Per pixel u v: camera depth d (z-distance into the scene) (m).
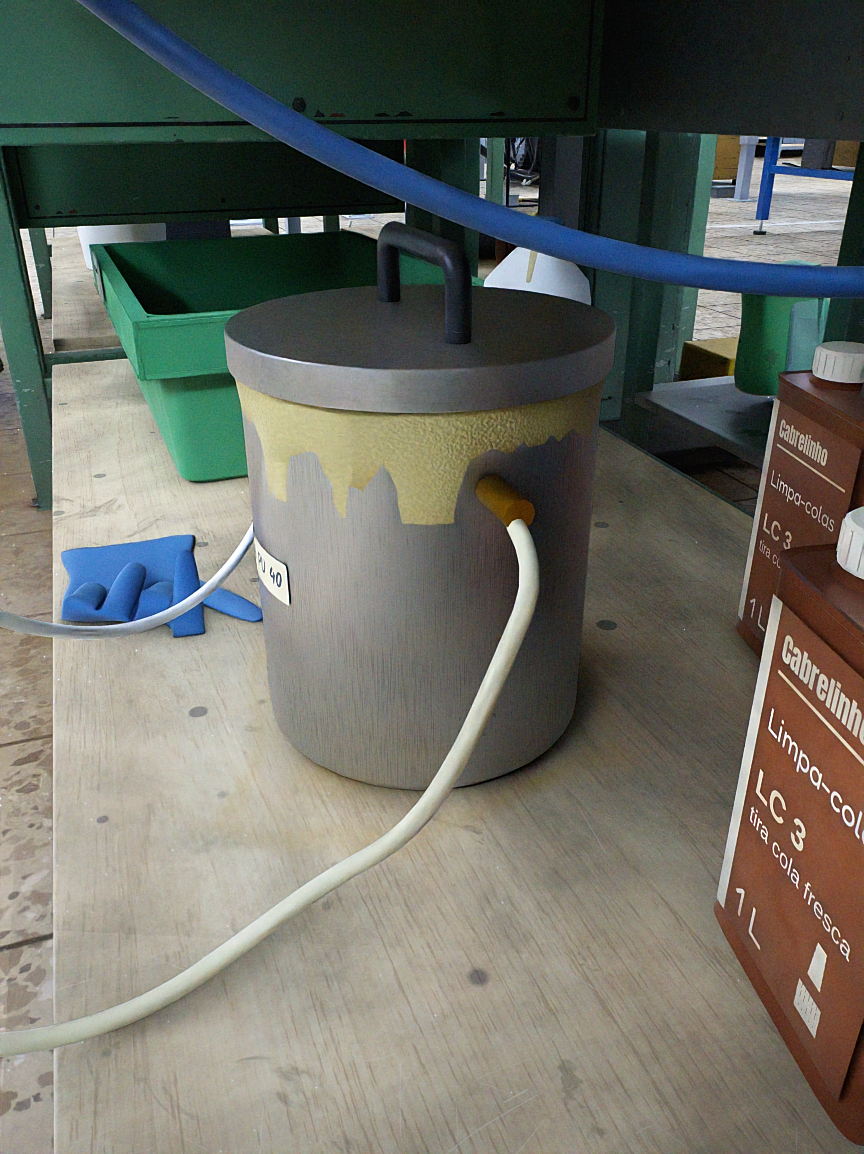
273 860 0.438
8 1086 0.559
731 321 2.479
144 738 0.522
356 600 0.427
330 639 0.444
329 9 0.803
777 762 0.340
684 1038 0.354
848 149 7.298
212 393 0.827
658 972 0.381
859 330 0.866
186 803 0.474
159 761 0.504
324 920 0.406
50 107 0.763
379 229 2.582
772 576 0.570
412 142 1.424
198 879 0.428
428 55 0.846
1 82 0.744
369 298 0.497
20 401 1.273
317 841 0.449
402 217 4.707
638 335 1.191
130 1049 0.351
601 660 0.594
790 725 0.329
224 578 0.516
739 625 0.625
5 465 1.512
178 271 1.205
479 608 0.428
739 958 0.386
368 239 1.203
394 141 1.451
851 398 0.508
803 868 0.328
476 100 0.878
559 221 0.701
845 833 0.300
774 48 0.820
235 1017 0.363
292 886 0.424
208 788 0.484
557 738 0.505
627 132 1.313
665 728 0.529
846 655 0.294
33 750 0.849
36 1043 0.333
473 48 0.857
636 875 0.429
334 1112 0.329
